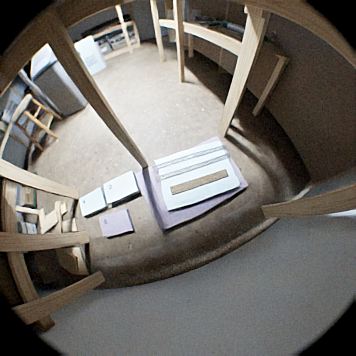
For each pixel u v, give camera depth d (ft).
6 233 0.399
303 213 1.078
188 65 3.510
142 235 2.067
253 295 0.666
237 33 1.165
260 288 0.704
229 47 1.135
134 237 2.058
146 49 4.391
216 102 2.854
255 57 0.856
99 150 2.621
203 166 2.142
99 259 1.920
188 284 1.369
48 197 2.352
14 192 0.747
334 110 0.820
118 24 2.900
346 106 0.554
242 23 1.242
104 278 1.786
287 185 2.165
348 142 0.749
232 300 0.736
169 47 4.276
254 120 2.662
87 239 2.007
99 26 2.791
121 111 2.936
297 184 2.150
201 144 2.373
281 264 0.834
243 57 0.978
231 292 0.863
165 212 2.051
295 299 0.343
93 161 2.548
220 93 2.963
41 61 1.016
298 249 0.842
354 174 0.757
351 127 0.603
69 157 2.649
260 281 0.798
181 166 2.160
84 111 3.141
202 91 3.000
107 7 0.225
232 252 1.827
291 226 1.392
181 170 2.140
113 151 2.582
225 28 1.288
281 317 0.280
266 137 2.514
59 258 1.775
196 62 3.582
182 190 2.028
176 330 0.540
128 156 2.520
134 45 4.467
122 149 2.580
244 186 2.103
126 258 1.939
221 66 2.947
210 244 1.971
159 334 0.504
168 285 1.504
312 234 0.852
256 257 1.274
